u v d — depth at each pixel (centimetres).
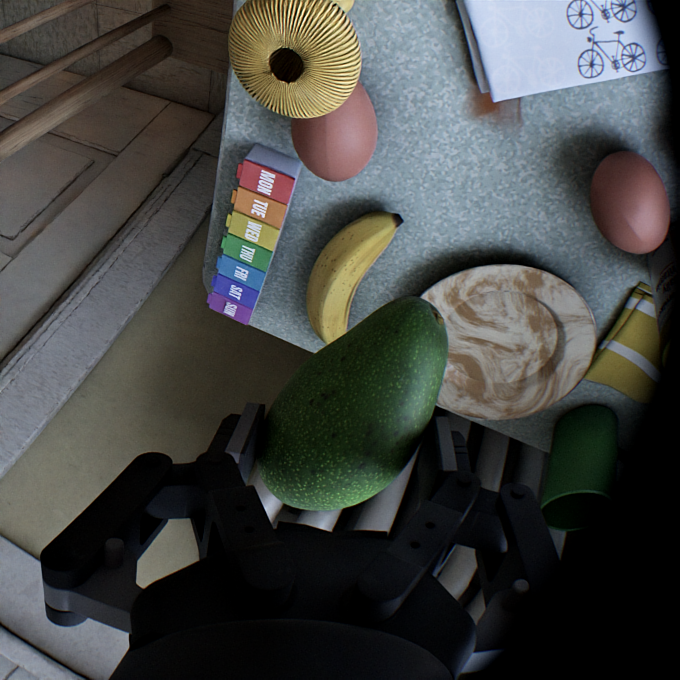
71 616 11.8
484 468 43.0
